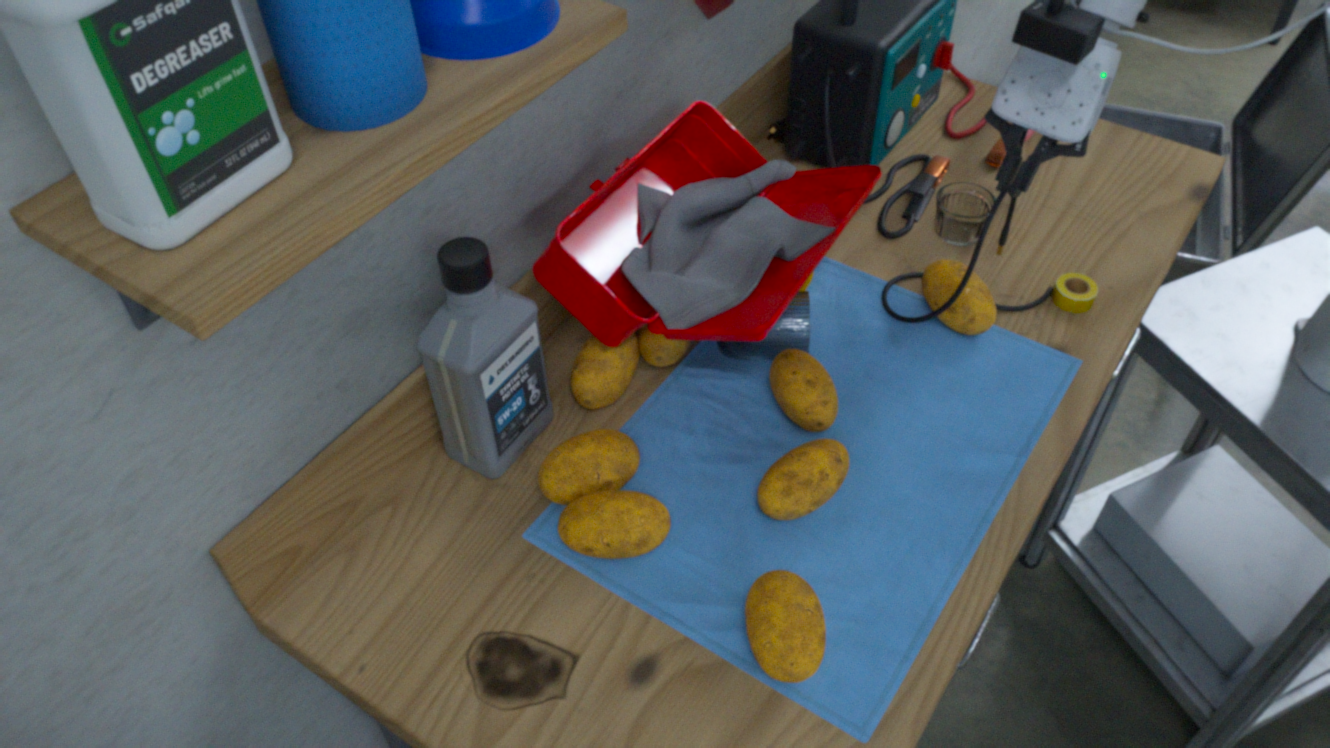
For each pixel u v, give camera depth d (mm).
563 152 1080
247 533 892
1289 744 1721
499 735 866
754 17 1311
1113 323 1183
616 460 997
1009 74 1071
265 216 608
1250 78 3087
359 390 961
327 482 954
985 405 1101
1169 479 1785
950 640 917
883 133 1326
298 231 598
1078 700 1780
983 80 2365
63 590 769
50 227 604
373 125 665
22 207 618
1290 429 1327
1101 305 1203
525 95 708
